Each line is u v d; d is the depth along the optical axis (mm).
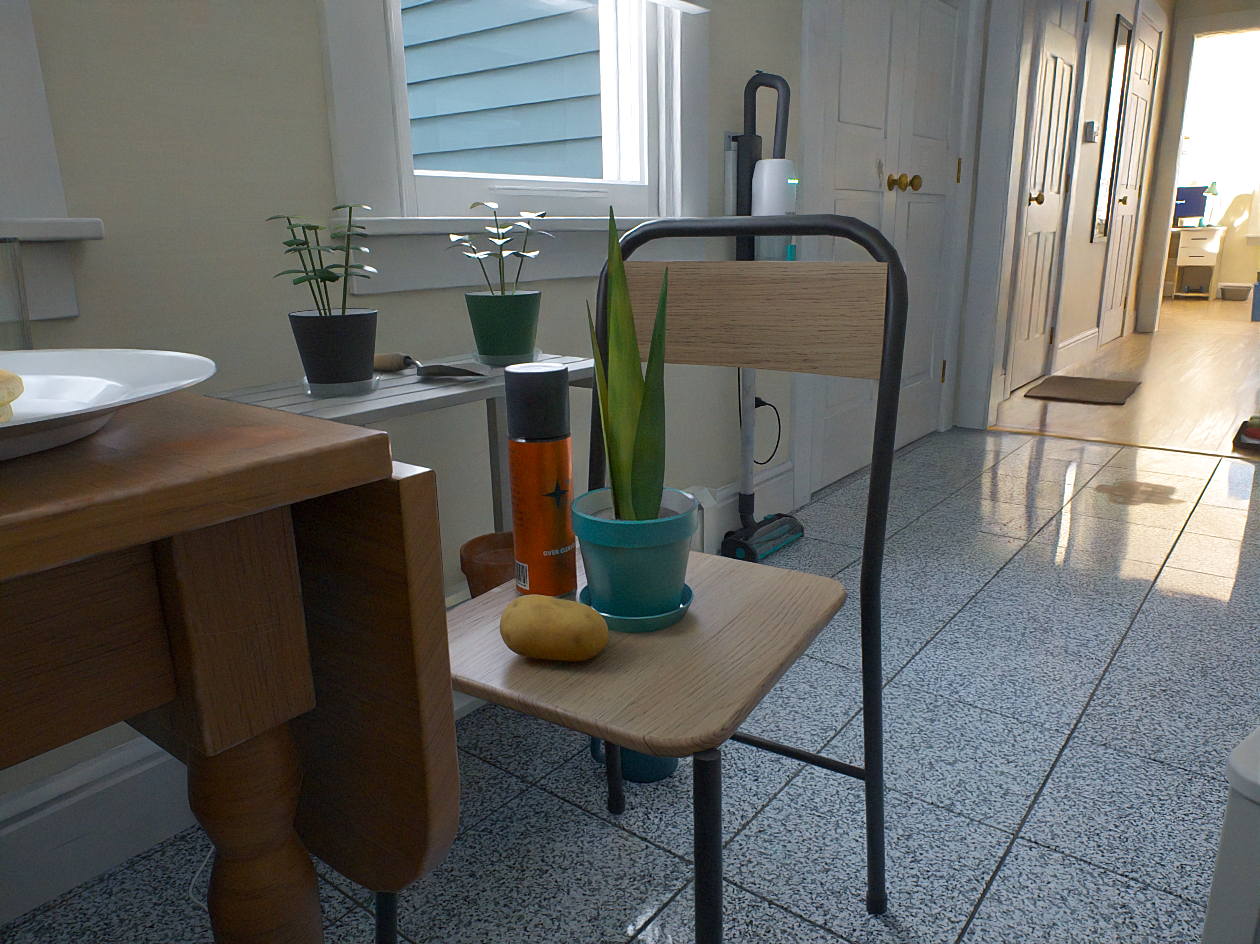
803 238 2471
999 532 2460
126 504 319
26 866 1124
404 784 473
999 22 3312
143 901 1148
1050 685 1644
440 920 1108
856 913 1108
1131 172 5946
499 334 1269
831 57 2481
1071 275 5064
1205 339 6324
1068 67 4417
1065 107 4461
